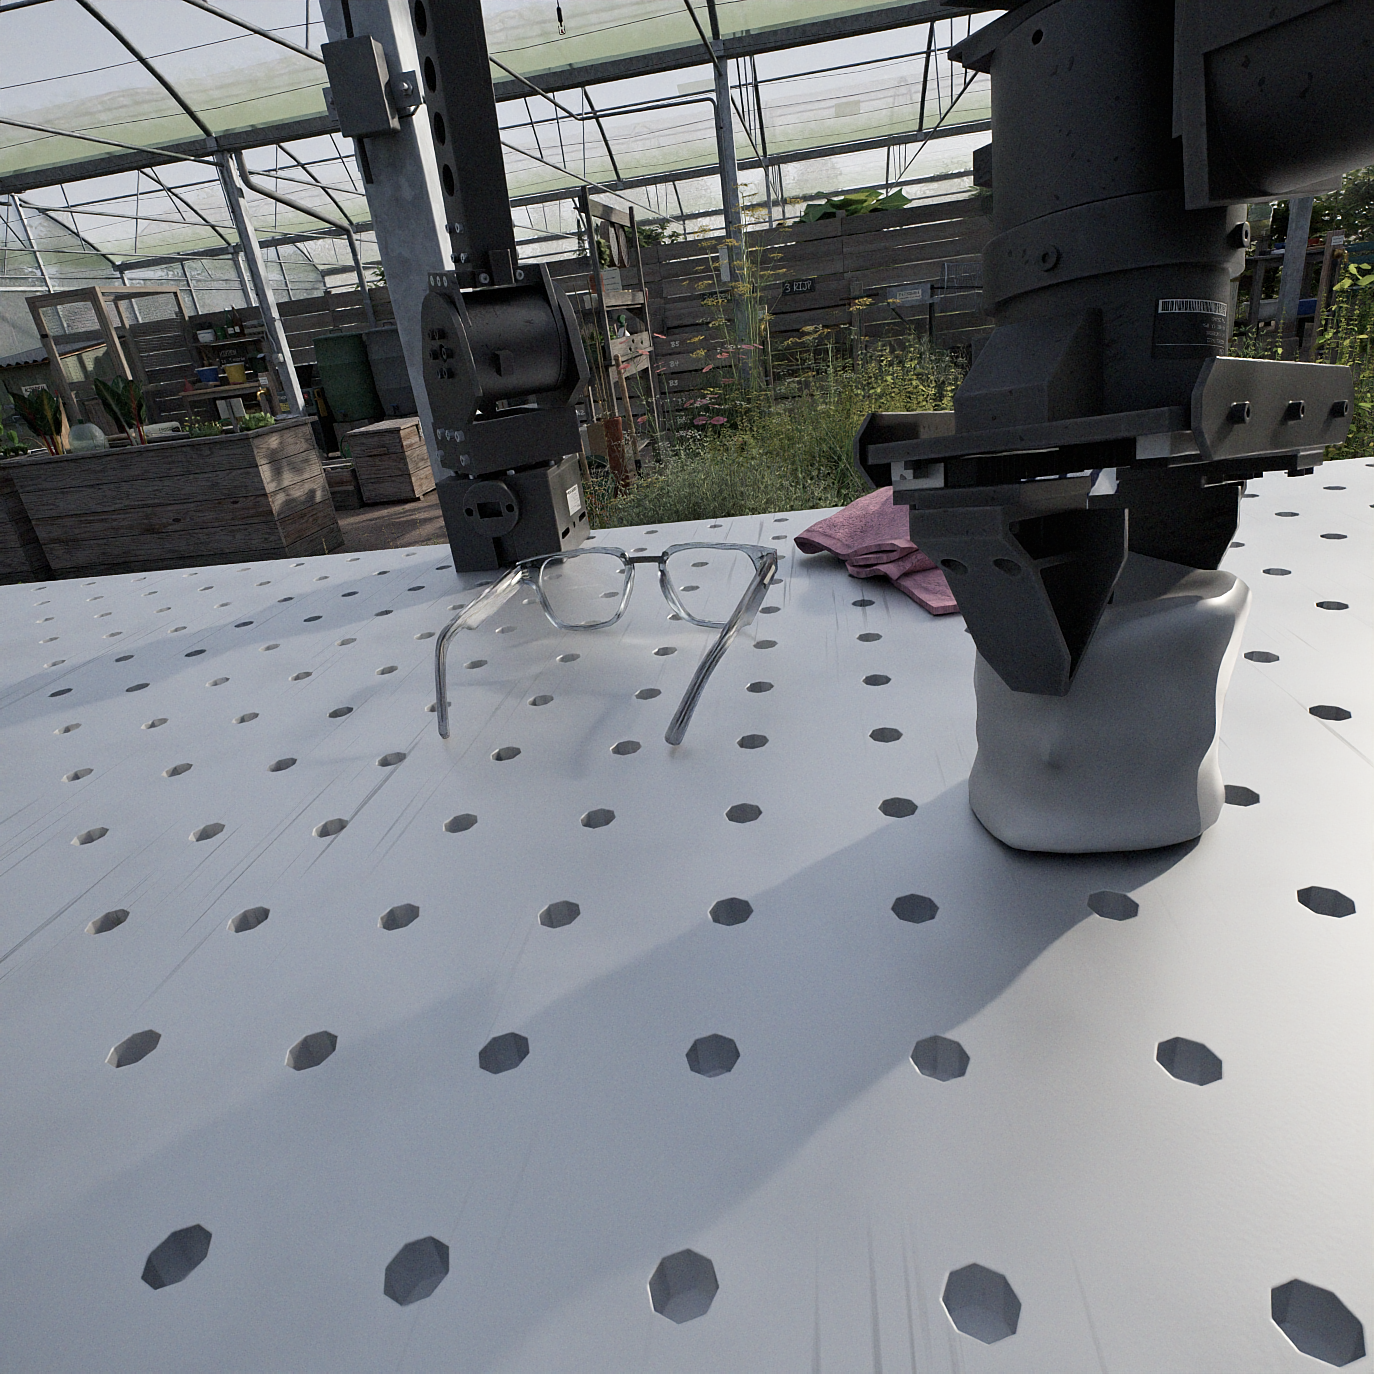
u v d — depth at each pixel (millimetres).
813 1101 185
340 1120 196
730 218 6477
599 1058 203
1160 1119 171
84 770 395
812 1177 169
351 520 5721
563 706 391
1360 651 343
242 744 397
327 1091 204
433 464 1418
